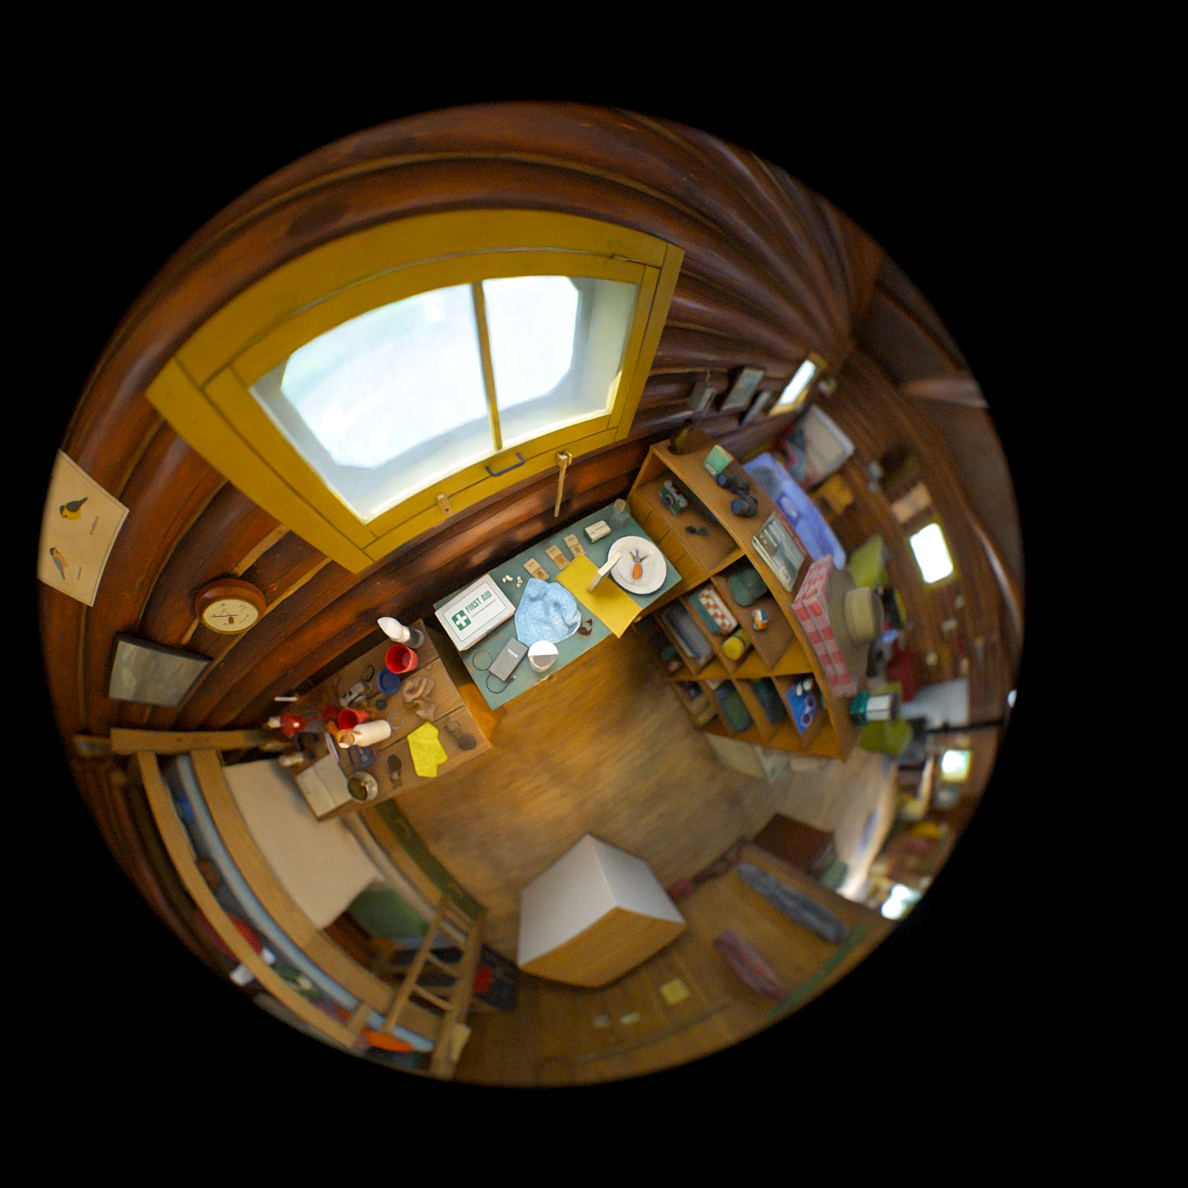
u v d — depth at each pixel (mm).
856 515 1719
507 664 811
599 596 904
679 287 249
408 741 819
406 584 753
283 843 763
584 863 1058
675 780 1441
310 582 518
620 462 869
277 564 388
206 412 93
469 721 851
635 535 990
